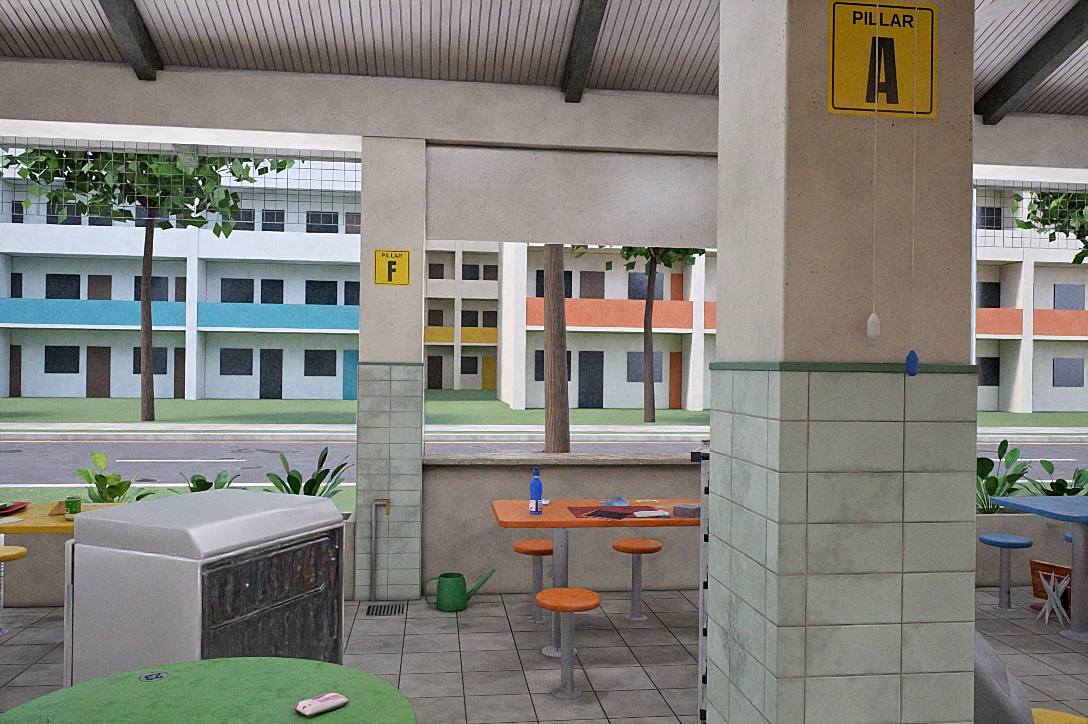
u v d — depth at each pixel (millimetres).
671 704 3740
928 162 1676
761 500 1713
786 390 1630
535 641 4574
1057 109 6025
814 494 1637
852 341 1656
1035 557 5906
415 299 5360
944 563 1671
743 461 1815
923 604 1666
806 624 1635
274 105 5251
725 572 1917
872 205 1661
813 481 1637
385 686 1951
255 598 2854
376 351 5329
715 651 1977
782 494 1629
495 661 4256
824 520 1640
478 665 4196
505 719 3558
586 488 5589
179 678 1984
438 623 4871
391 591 5333
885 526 1656
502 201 5527
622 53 5323
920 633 1665
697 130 5590
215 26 5005
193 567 2622
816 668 1638
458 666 4178
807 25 1644
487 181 5515
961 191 1684
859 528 1649
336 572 3285
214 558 2672
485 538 5505
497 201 5523
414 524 5351
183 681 1965
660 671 4145
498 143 5453
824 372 1640
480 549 5501
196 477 5445
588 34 4871
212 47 5177
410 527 5348
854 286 1656
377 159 5330
